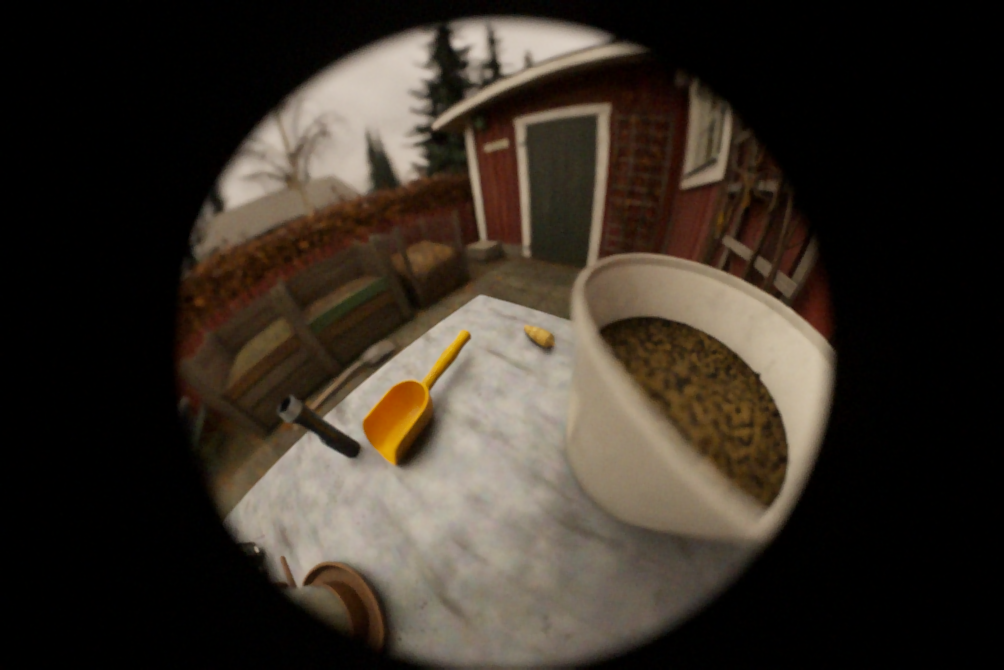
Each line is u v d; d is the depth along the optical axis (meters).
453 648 0.055
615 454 0.072
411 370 0.291
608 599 0.078
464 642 0.060
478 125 1.827
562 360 0.278
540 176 2.082
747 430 0.076
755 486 0.053
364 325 1.588
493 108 1.651
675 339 0.152
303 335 1.128
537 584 0.097
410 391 0.233
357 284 1.752
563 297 2.017
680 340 0.150
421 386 0.221
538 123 1.595
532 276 2.484
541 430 0.205
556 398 0.233
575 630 0.063
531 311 0.378
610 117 1.185
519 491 0.160
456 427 0.216
